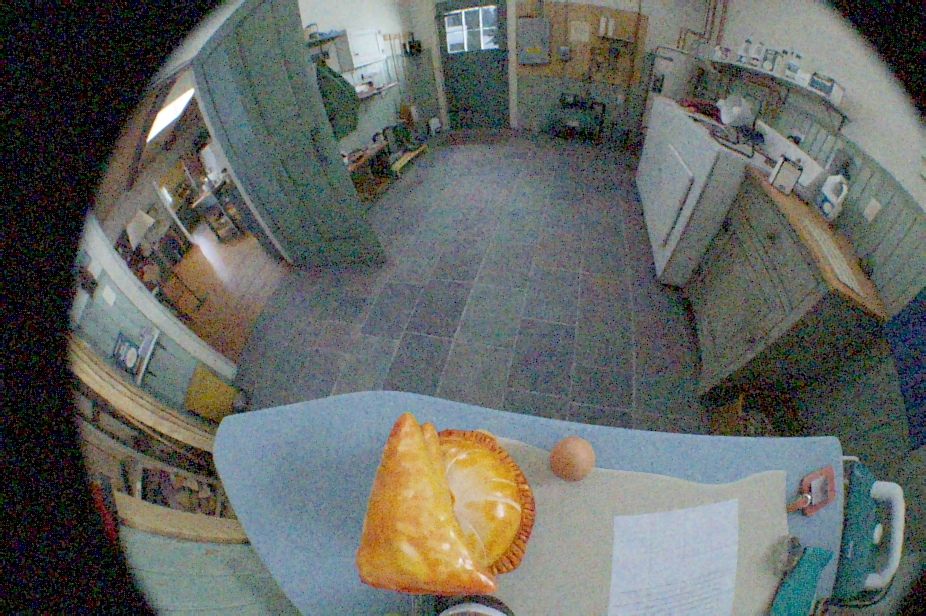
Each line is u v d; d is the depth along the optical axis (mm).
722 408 1045
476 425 290
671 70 1576
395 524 117
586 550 222
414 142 2488
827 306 483
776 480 235
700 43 1236
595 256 1668
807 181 662
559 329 1392
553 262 1634
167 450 525
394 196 2130
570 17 1529
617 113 2590
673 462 264
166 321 604
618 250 1704
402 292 1527
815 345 638
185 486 510
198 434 654
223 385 1030
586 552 221
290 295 1564
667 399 1200
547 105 2682
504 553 181
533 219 1862
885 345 408
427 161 2510
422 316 1438
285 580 168
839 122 371
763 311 766
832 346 607
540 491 255
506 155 2496
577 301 1483
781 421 972
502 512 176
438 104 2754
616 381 1250
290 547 196
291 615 168
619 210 1960
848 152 408
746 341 856
